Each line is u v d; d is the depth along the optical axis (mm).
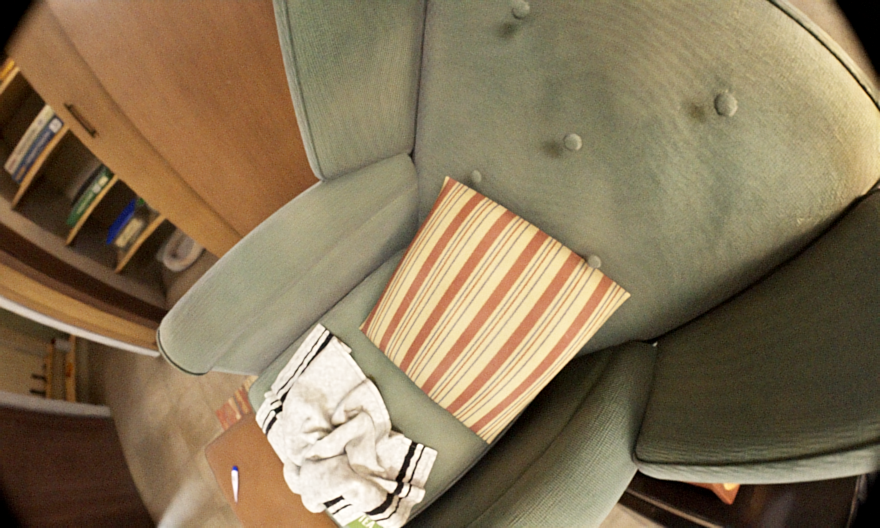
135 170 433
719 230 142
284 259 369
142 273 871
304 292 449
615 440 216
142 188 492
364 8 188
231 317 332
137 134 373
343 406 382
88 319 405
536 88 214
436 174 440
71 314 320
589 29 128
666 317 246
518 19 167
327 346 450
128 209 650
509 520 203
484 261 319
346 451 350
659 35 90
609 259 275
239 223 956
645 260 231
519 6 142
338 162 373
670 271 210
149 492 455
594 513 169
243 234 1012
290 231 368
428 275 355
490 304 312
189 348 287
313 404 375
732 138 93
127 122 318
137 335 678
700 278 183
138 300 687
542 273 301
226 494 367
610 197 231
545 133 247
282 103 742
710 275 171
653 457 161
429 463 367
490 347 311
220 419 723
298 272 402
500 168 336
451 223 350
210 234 880
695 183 144
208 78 451
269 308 396
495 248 319
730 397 108
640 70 123
